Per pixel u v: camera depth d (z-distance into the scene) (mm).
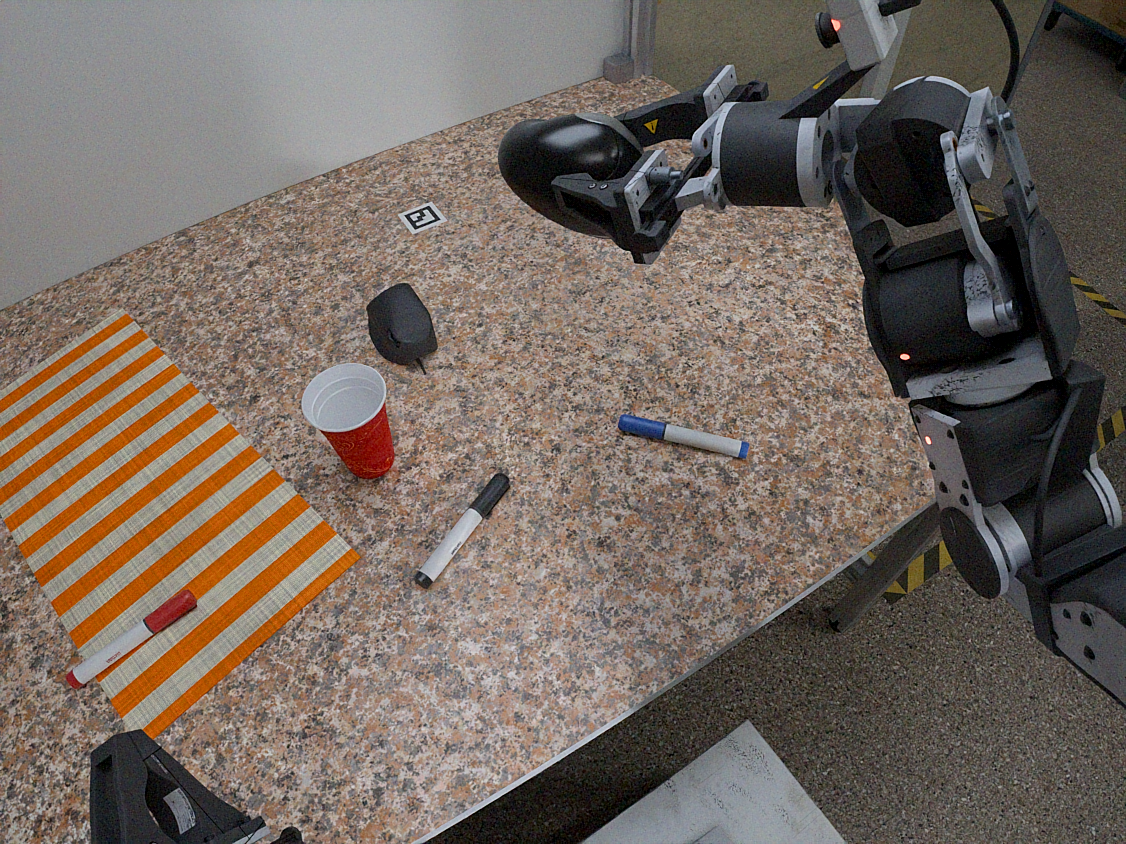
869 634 1375
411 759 557
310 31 877
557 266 894
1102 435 1627
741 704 1310
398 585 648
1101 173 2289
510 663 602
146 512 701
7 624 631
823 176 350
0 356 848
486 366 800
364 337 834
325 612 634
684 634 611
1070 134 2439
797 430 733
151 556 671
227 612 635
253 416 771
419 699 586
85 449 751
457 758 557
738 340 809
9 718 576
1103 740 1210
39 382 815
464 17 975
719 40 1364
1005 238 329
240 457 737
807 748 1254
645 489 698
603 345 812
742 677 1340
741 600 627
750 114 350
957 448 339
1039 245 294
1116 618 260
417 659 606
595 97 1138
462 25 983
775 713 1296
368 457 678
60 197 848
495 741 564
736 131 351
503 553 664
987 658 1328
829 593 1432
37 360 839
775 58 1471
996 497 335
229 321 861
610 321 834
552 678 593
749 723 848
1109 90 2662
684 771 819
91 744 564
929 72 1757
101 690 593
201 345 839
